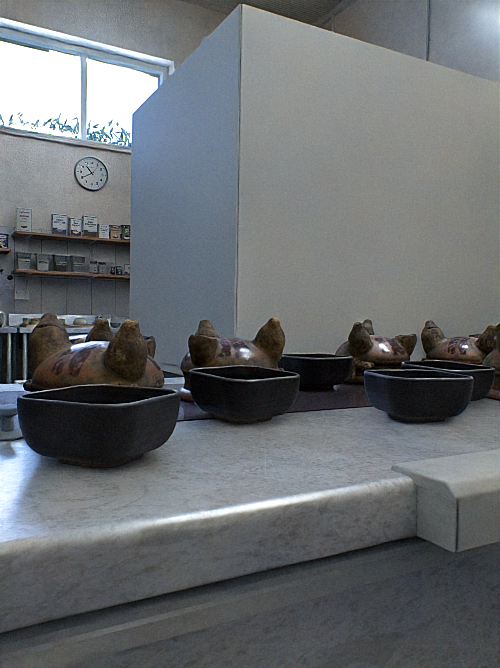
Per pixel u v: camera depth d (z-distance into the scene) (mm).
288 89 1511
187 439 565
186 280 1739
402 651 460
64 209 5090
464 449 543
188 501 376
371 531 418
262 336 820
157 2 5458
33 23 4930
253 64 1460
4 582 298
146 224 2074
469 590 497
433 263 1777
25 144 4921
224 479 428
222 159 1524
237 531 363
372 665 445
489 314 1903
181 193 1778
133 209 2212
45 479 421
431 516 426
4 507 359
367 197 1647
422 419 684
